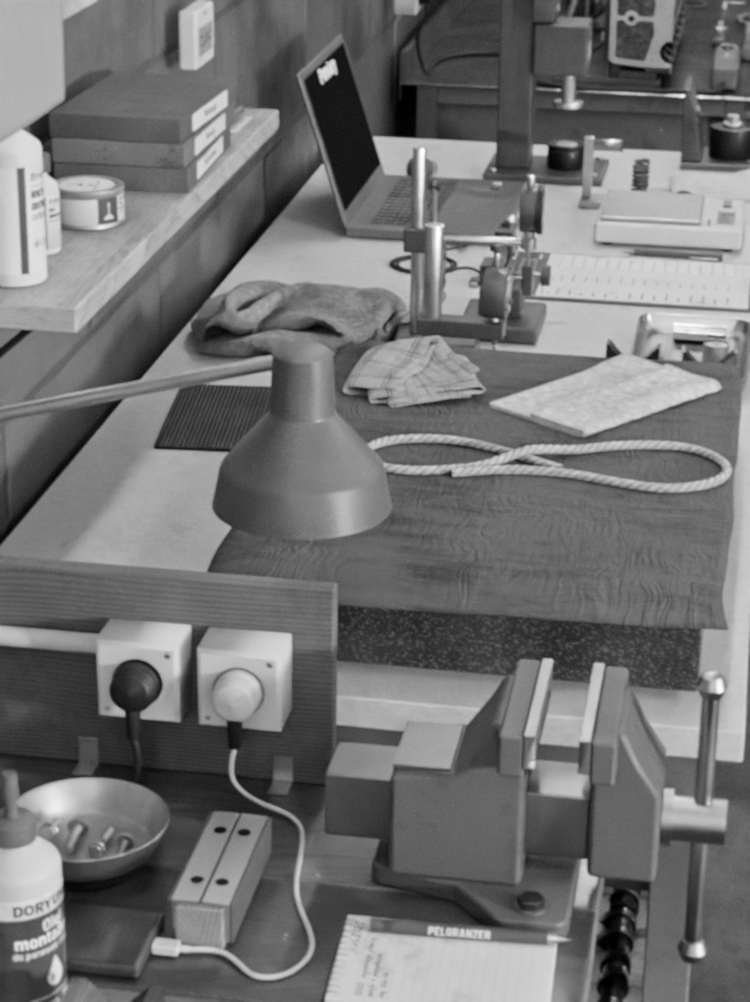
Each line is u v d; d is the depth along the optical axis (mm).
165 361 2723
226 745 1797
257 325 2773
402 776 1610
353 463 1561
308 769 1792
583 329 2863
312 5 3611
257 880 1647
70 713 1811
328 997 1505
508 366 2420
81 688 1801
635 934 2657
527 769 1610
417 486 2095
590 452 2184
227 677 1715
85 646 1767
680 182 3556
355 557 1923
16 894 1435
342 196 3258
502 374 2400
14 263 1908
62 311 1869
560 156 3600
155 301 2788
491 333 2574
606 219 3225
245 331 2747
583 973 1555
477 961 1547
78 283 1933
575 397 2311
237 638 1739
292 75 3504
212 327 2805
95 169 2233
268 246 3211
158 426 2509
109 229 2099
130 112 2237
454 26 4999
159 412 2552
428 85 4407
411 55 4459
